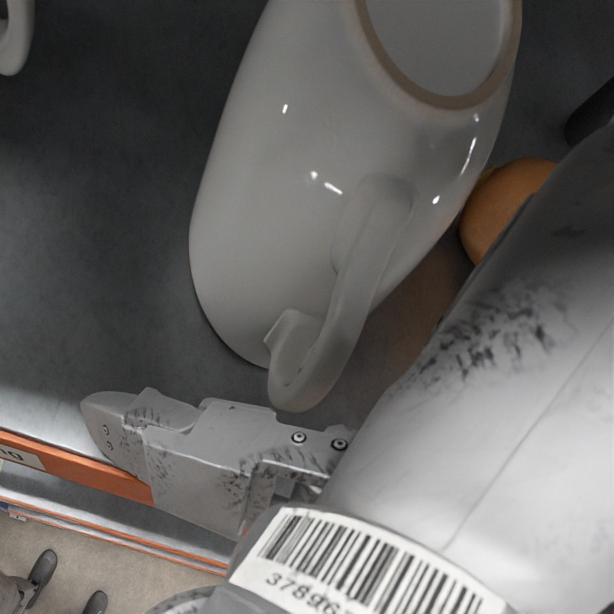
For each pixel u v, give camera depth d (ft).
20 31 0.387
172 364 0.510
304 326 0.418
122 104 0.504
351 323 0.339
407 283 0.565
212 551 1.744
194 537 1.732
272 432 0.243
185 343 0.513
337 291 0.338
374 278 0.325
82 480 0.612
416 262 0.373
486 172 0.519
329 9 0.277
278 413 0.532
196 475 0.264
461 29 0.289
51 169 0.490
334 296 0.342
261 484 0.250
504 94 0.298
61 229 0.490
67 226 0.492
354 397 0.549
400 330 0.562
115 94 0.503
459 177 0.310
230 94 0.374
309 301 0.396
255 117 0.331
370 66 0.273
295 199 0.331
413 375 0.164
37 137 0.488
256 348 0.490
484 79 0.291
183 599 0.171
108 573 3.440
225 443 0.251
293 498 0.252
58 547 3.378
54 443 0.487
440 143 0.289
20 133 0.484
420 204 0.313
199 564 2.956
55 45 0.492
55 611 3.367
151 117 0.510
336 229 0.331
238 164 0.360
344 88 0.282
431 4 0.285
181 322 0.513
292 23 0.294
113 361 0.498
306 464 0.219
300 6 0.289
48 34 0.491
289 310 0.414
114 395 0.342
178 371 0.511
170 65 0.515
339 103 0.286
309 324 0.416
